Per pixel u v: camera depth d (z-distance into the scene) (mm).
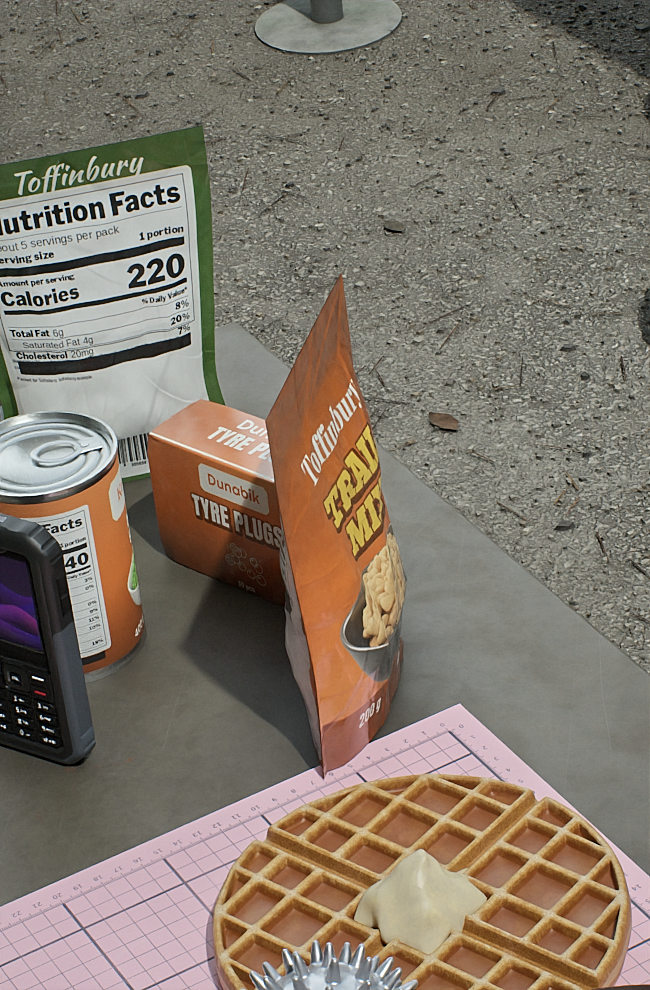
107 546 1394
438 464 3319
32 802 1348
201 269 1528
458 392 3445
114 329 1517
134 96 4210
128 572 1416
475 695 1383
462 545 1488
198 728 1383
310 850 1272
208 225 1518
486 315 3589
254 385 1640
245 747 1367
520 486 3265
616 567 3116
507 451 3327
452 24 4310
